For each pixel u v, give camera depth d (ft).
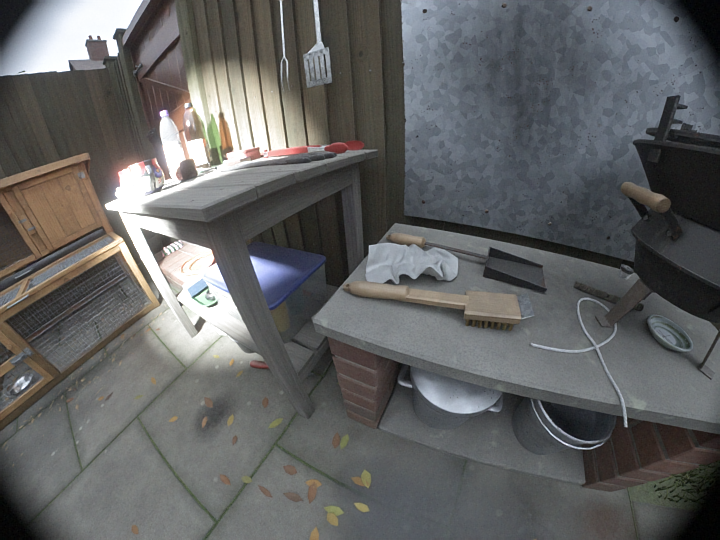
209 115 2.814
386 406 2.196
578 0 0.676
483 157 1.635
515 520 1.135
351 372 1.530
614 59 0.762
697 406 0.435
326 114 2.089
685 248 0.513
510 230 1.834
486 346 1.013
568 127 1.175
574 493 1.149
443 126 1.649
